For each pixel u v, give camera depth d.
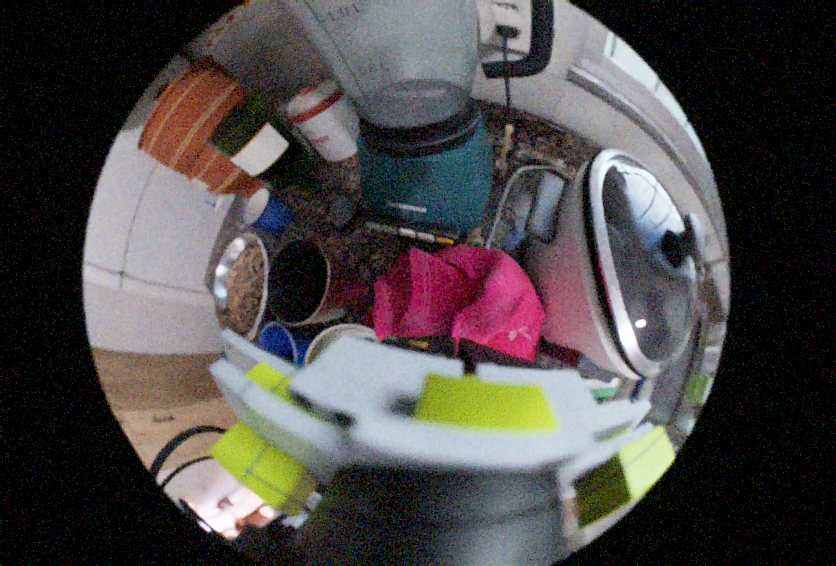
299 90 0.313
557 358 0.172
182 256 0.369
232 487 0.818
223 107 0.153
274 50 0.153
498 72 0.085
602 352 0.100
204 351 0.927
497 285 0.128
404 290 0.243
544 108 0.206
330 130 0.288
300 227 0.362
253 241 0.299
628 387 0.172
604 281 0.088
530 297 0.164
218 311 0.279
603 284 0.093
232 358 0.063
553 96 0.170
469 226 0.246
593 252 0.097
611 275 0.084
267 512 1.030
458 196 0.199
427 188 0.193
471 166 0.174
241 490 0.957
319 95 0.216
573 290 0.122
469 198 0.205
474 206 0.218
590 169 0.099
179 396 0.434
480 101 0.255
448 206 0.210
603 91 0.087
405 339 0.089
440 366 0.058
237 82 0.149
